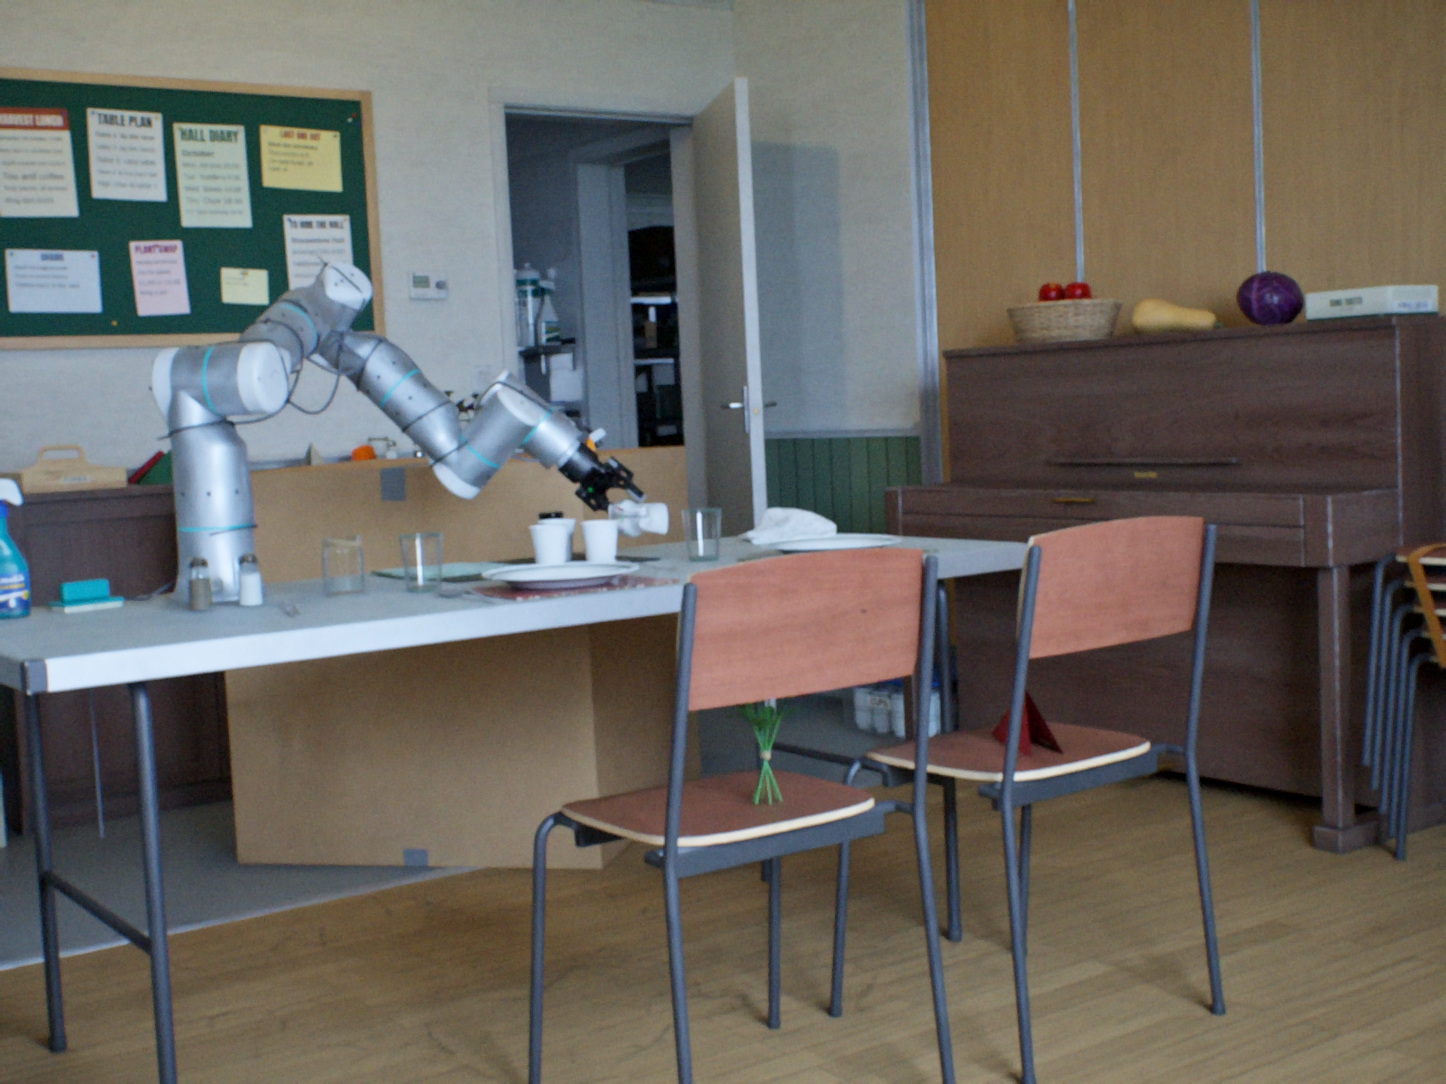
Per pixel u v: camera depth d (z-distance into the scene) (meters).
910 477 5.789
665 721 4.559
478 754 4.061
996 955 3.276
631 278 10.496
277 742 4.178
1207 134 4.782
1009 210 5.403
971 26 5.471
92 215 5.106
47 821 2.978
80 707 4.692
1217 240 4.784
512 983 3.246
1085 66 5.111
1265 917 3.429
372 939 3.562
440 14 5.725
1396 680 3.733
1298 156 4.556
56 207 5.046
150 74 5.201
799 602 2.383
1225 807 4.325
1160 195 4.928
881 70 5.752
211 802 4.929
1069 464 4.728
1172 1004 2.974
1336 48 4.440
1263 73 4.622
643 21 6.167
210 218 5.301
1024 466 4.864
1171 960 3.201
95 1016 3.172
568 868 4.034
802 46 6.069
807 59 6.053
